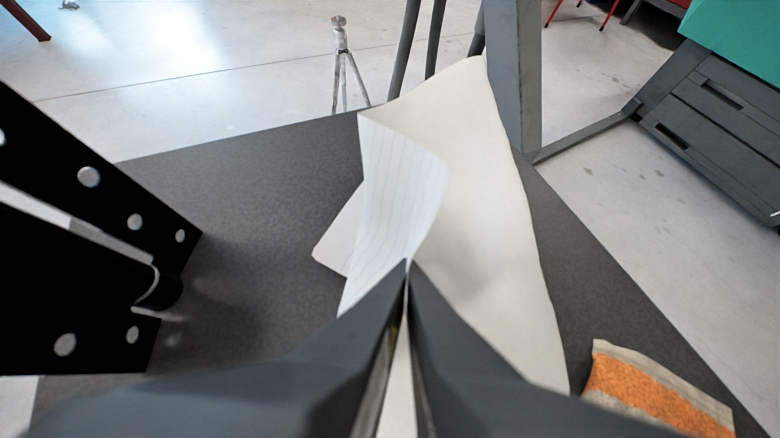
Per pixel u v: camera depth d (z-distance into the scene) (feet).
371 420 0.182
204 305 0.439
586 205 3.141
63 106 3.388
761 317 2.559
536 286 0.401
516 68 2.148
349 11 5.374
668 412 0.367
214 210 0.534
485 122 0.540
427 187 0.278
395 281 0.256
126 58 4.022
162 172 0.573
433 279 0.409
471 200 0.475
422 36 5.034
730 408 0.403
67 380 0.372
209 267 0.472
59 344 0.394
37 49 3.996
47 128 0.268
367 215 0.415
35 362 0.260
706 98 3.169
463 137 0.534
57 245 0.272
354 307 0.206
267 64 4.189
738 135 3.027
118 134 3.201
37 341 0.263
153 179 0.562
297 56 4.368
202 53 4.227
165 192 0.547
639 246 2.892
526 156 2.484
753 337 2.450
